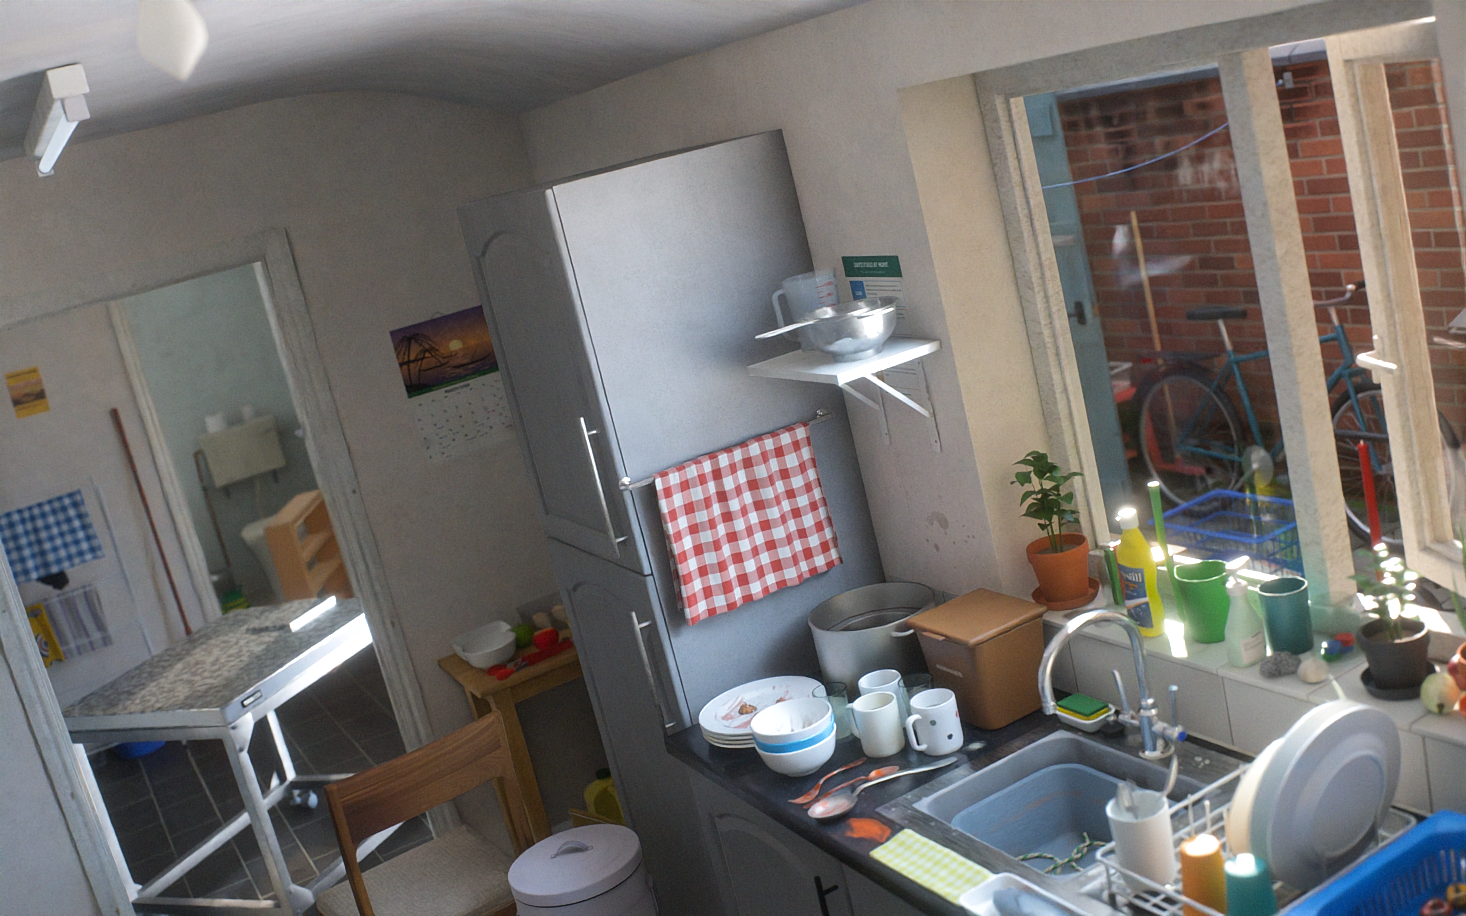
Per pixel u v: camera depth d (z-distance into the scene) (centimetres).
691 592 305.9
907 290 292.4
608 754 368.5
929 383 295.6
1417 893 195.9
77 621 650.7
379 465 434.0
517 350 335.2
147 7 137.4
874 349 287.1
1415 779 212.6
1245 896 190.3
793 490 315.5
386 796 333.4
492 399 448.3
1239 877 190.2
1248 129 228.0
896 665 298.3
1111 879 215.5
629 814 369.0
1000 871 227.1
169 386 875.0
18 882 394.4
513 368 341.6
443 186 437.0
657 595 309.2
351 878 335.0
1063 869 253.2
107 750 673.1
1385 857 188.6
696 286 308.2
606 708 358.5
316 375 422.2
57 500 621.3
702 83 339.6
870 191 293.1
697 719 315.2
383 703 650.6
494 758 349.5
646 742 339.8
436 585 444.4
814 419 318.2
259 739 641.4
